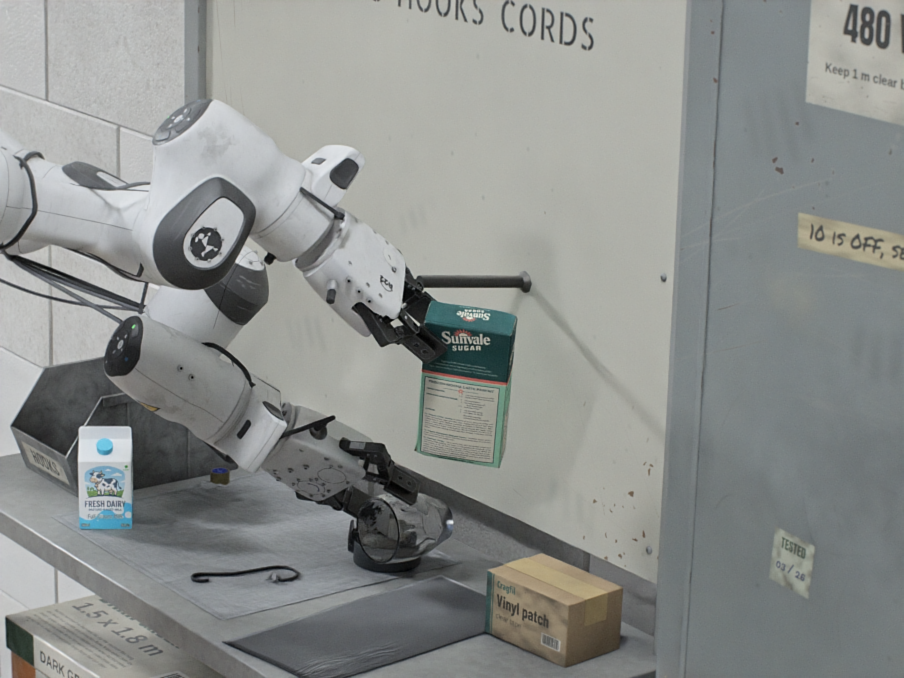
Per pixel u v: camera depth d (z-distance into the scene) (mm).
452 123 2817
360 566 2876
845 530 2184
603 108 2604
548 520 2786
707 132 2250
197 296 2720
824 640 2226
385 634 2690
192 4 3203
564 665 2618
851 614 2193
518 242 2754
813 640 2238
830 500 2194
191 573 2853
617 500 2683
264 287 2743
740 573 2304
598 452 2697
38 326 3808
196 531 2980
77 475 3063
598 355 2672
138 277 2482
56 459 3078
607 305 2647
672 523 2372
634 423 2641
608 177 2614
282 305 3160
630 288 2613
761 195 2206
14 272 3848
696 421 2320
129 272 2536
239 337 3254
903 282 2083
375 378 3017
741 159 2220
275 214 2492
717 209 2255
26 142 3751
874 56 2069
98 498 2969
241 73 3155
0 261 3881
